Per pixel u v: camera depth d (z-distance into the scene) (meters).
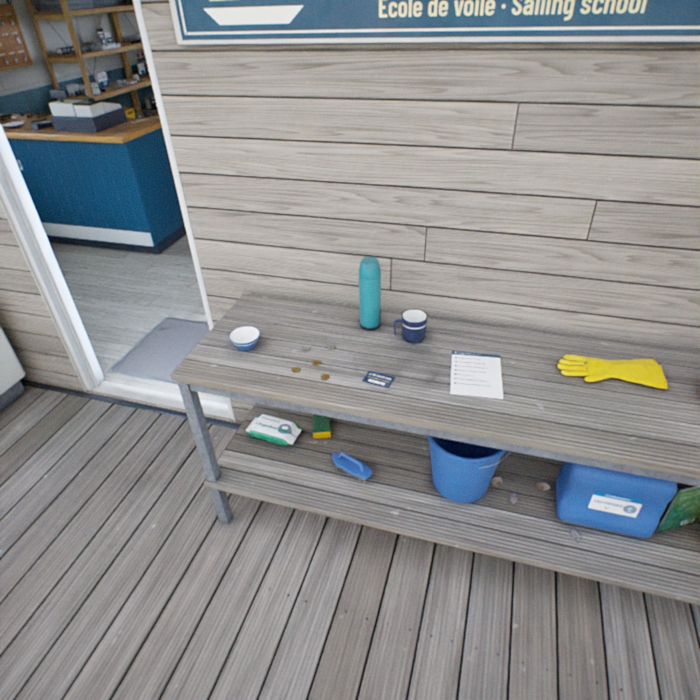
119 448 2.404
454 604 1.755
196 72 1.567
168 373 2.848
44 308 2.442
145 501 2.150
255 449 2.019
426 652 1.633
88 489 2.212
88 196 3.946
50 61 5.035
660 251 1.475
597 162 1.388
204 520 2.064
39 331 2.560
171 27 1.511
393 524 1.721
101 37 5.475
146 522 2.065
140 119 3.995
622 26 1.187
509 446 1.367
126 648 1.672
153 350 3.033
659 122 1.294
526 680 1.556
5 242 2.256
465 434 1.371
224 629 1.713
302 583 1.850
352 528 2.012
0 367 2.537
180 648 1.667
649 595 1.754
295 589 1.818
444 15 1.277
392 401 1.451
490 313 1.755
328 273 1.853
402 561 1.890
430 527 1.707
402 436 2.049
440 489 1.797
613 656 1.602
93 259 4.091
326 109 1.518
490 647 1.637
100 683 1.589
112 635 1.707
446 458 1.648
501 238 1.591
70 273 3.904
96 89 5.269
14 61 4.743
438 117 1.440
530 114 1.370
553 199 1.479
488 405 1.424
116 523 2.066
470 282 1.709
